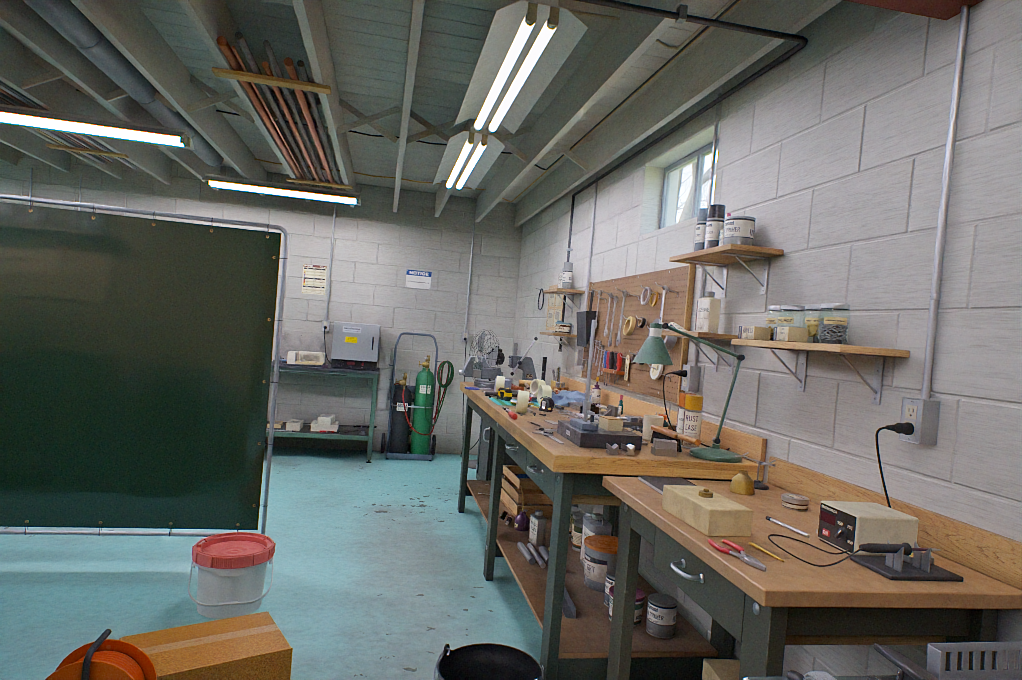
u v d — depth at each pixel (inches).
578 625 95.98
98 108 176.45
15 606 106.62
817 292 81.19
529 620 116.16
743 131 101.61
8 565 122.12
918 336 65.60
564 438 96.91
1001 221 57.93
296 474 207.07
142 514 125.63
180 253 125.37
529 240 248.85
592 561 109.88
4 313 120.01
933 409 62.35
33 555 127.52
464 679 85.99
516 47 90.09
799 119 87.80
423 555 144.11
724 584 56.53
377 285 253.14
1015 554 53.53
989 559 55.65
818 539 62.05
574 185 183.48
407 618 112.93
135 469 125.12
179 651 84.65
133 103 158.12
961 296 61.19
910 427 62.71
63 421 122.46
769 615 50.09
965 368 60.17
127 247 123.56
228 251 127.03
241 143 200.18
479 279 260.72
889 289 69.80
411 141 156.46
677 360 115.04
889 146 71.55
